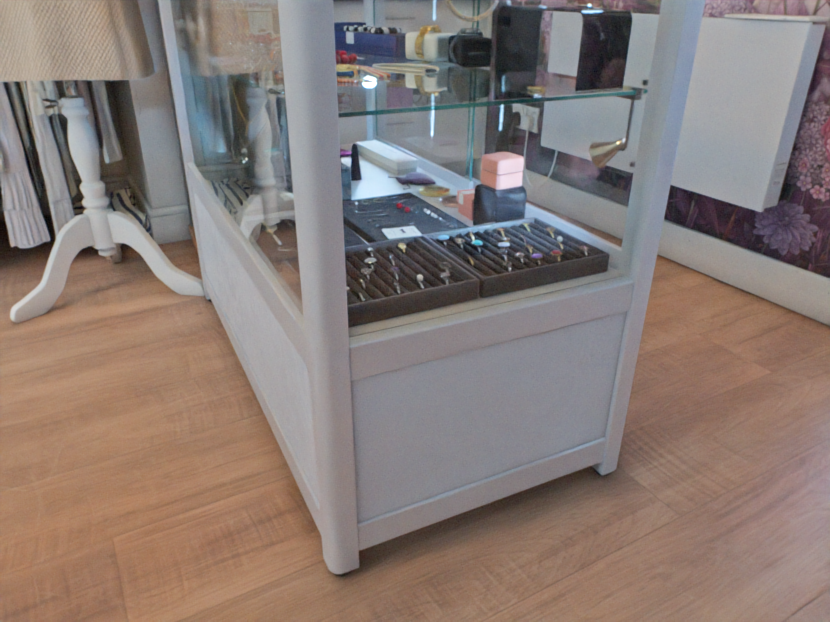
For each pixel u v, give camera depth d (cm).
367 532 86.8
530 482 98.3
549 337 87.7
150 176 194.2
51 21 132.5
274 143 133.3
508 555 92.3
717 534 96.2
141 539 94.5
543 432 95.5
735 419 121.9
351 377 74.9
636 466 109.7
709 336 151.0
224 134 143.4
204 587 87.0
